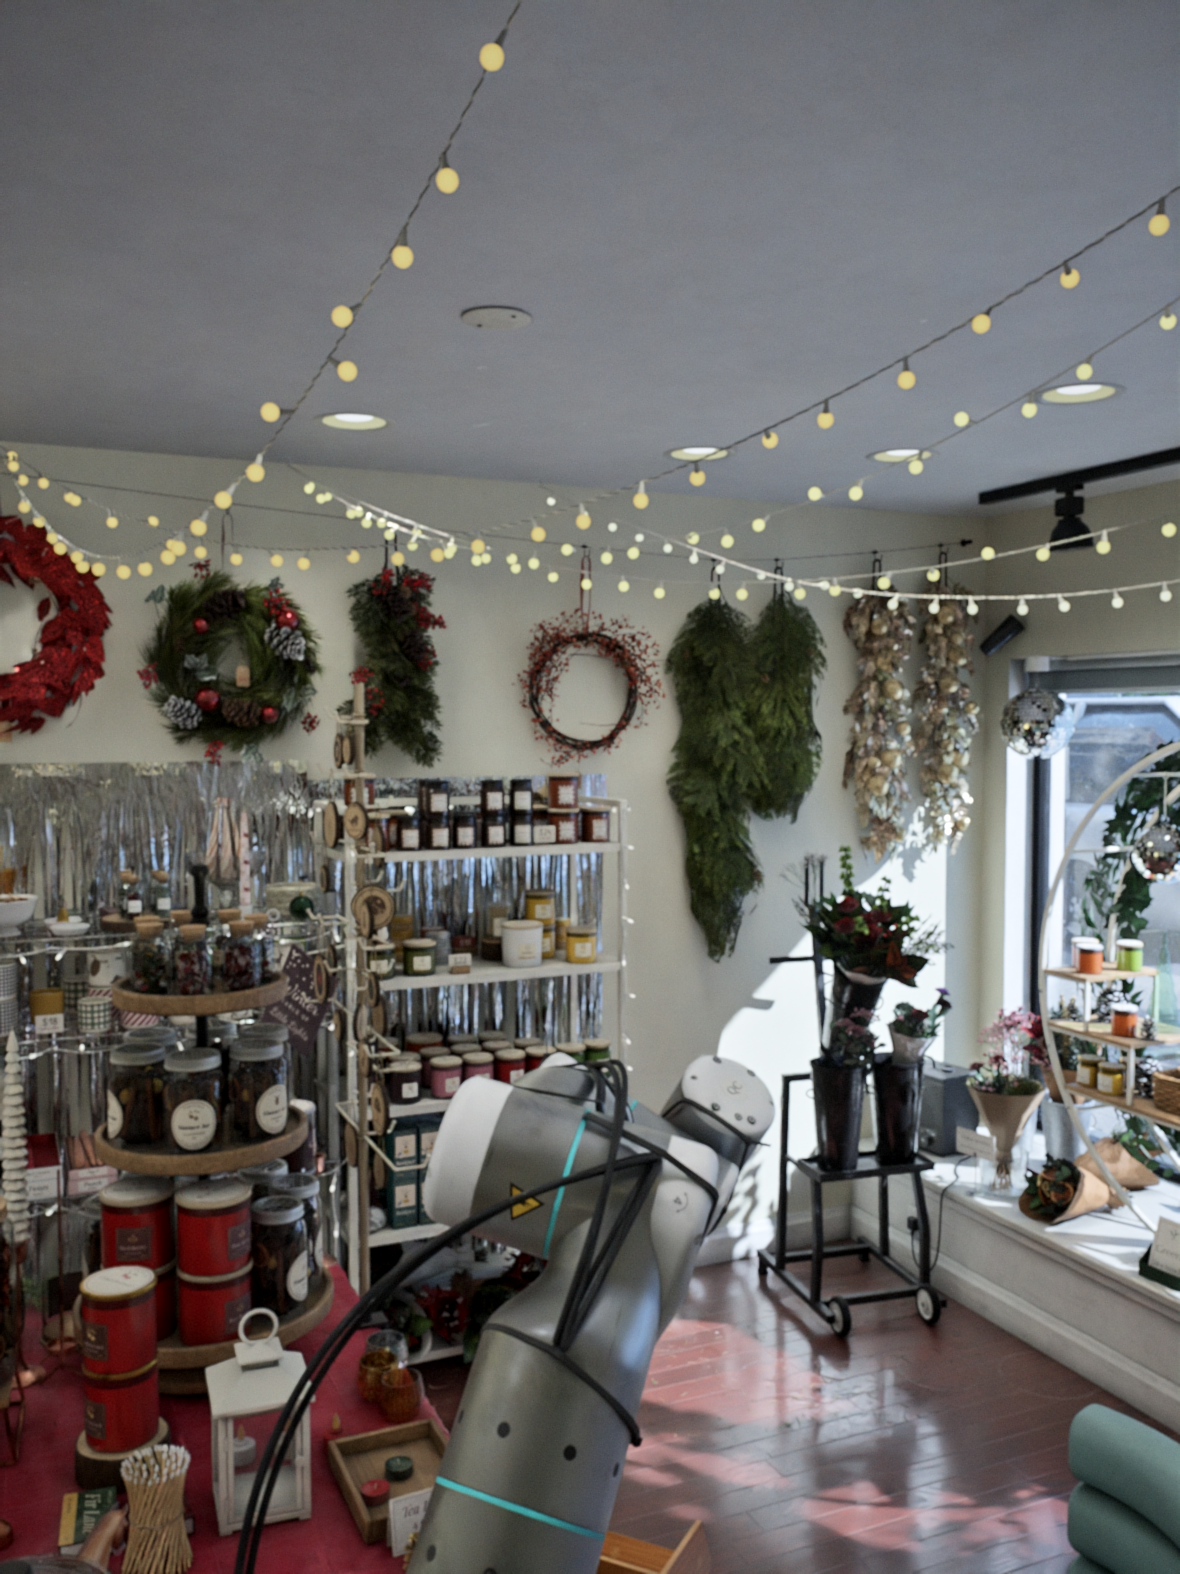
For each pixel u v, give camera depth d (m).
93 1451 1.730
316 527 3.639
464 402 2.914
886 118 1.545
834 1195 4.455
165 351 2.510
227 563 3.546
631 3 1.297
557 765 3.967
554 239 1.931
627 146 1.619
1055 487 3.791
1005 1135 3.909
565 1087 0.972
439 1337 3.542
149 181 1.722
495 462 3.587
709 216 1.844
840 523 4.339
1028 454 3.489
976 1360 3.608
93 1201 2.018
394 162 1.665
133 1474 1.559
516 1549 0.722
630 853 4.080
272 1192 2.076
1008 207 1.813
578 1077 0.988
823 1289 4.061
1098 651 4.137
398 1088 3.414
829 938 3.806
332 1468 1.762
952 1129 4.286
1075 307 2.251
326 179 1.716
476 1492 0.740
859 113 1.532
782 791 4.125
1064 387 2.775
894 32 1.352
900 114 1.535
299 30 1.347
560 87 1.469
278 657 3.569
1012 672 4.504
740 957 4.260
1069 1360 3.563
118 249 1.969
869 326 2.358
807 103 1.507
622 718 4.024
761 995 4.299
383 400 2.895
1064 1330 3.585
